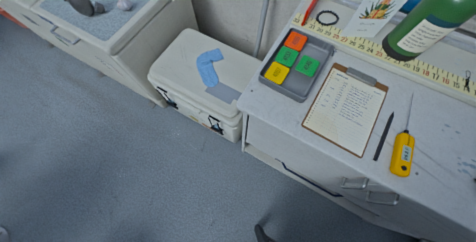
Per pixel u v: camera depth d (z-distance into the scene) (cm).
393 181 38.8
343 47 49.4
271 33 107.2
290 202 110.6
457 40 48.2
